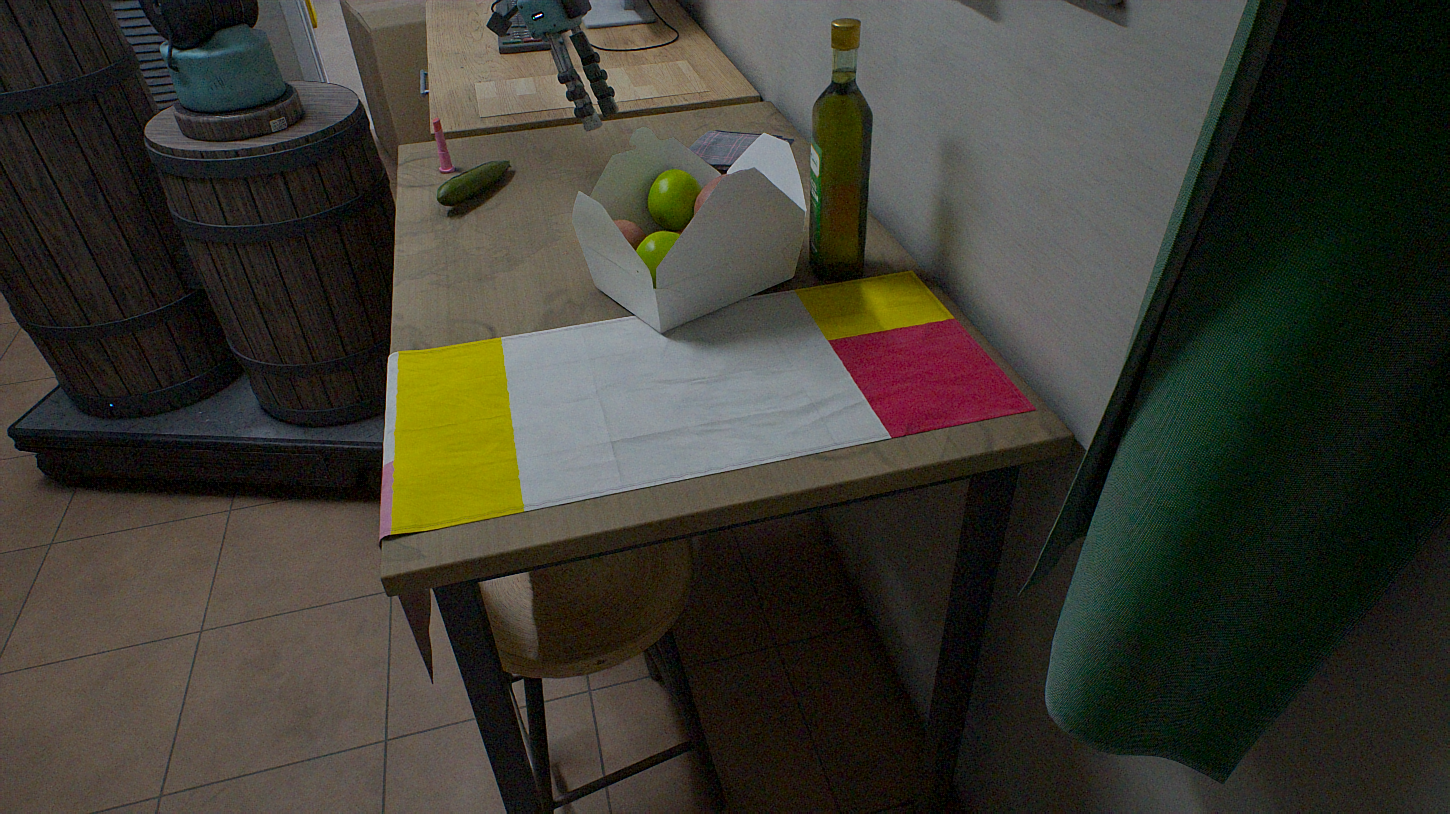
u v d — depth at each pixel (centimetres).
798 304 108.0
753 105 161.7
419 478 85.1
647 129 108.9
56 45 155.5
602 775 143.2
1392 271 44.5
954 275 108.4
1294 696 61.6
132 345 183.1
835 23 96.4
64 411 195.3
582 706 153.1
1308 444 50.5
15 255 168.7
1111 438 75.4
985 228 99.3
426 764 145.7
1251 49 41.9
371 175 172.1
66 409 195.9
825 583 172.7
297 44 339.3
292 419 188.0
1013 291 96.0
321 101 171.4
